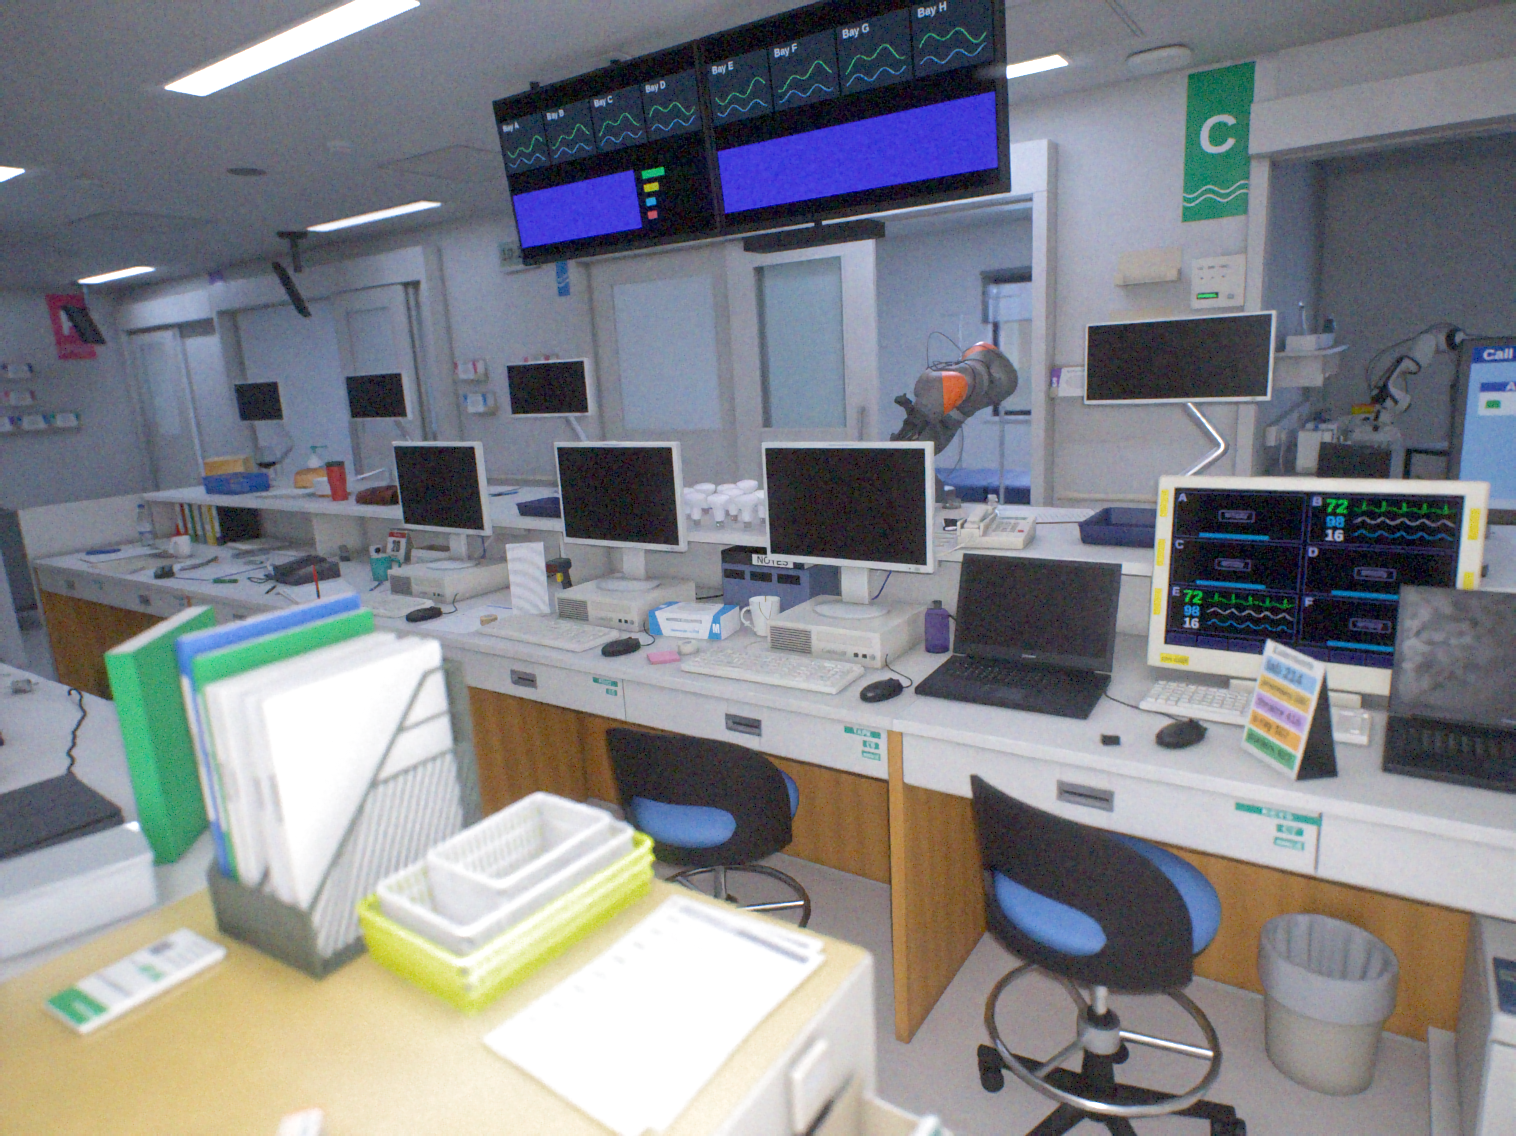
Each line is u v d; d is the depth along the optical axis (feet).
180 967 3.441
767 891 9.127
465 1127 2.680
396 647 3.806
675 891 3.830
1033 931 5.298
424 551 12.553
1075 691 6.562
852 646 7.549
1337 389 21.934
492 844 3.802
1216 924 5.227
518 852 3.916
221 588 11.999
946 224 25.339
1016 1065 5.551
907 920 6.796
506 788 10.215
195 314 26.367
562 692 8.380
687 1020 3.048
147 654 4.224
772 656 7.636
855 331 15.203
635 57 9.651
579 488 9.546
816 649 7.752
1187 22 10.310
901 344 27.848
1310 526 6.203
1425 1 10.069
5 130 11.854
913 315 27.447
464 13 8.914
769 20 8.724
